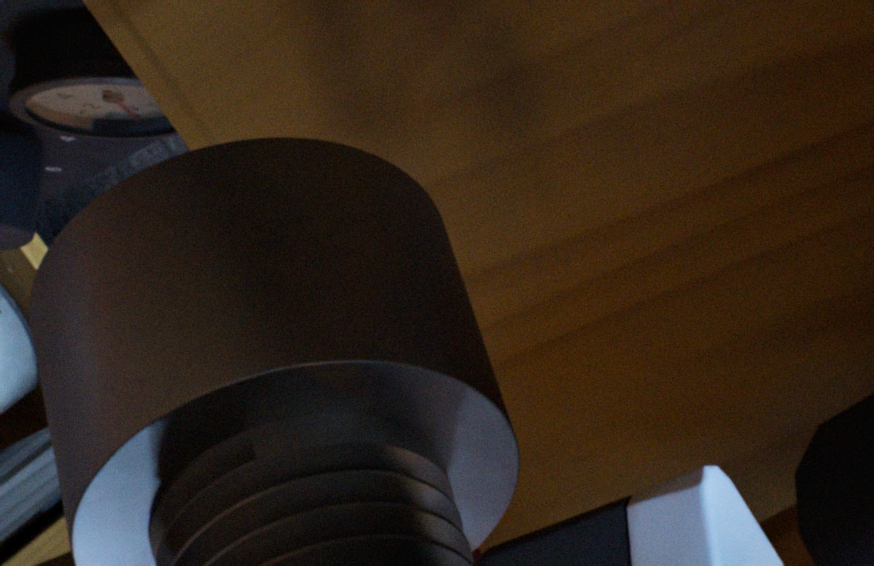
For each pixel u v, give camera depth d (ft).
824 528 0.850
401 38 0.993
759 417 0.976
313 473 0.505
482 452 0.533
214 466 0.510
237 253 0.516
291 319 0.504
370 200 0.537
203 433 0.505
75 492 0.515
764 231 0.914
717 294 0.951
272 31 1.048
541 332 1.040
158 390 0.501
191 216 0.525
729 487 0.462
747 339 0.954
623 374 1.019
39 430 7.594
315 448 0.503
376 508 0.496
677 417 1.011
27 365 7.286
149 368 0.506
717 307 0.956
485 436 0.529
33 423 7.593
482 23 0.955
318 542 0.494
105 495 0.512
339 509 0.493
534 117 0.965
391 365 0.503
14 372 7.252
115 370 0.512
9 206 2.430
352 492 0.501
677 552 0.437
